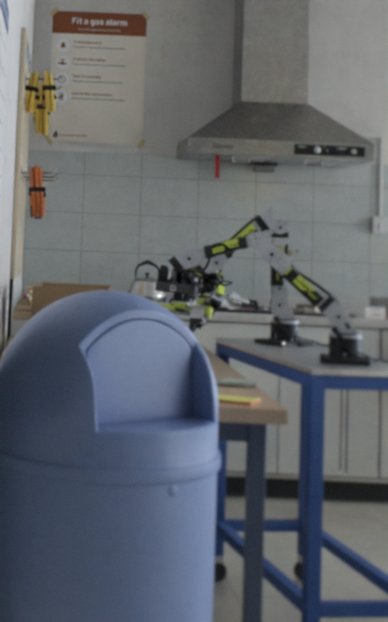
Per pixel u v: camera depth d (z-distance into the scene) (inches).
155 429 80.26
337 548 138.85
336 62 227.63
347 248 223.91
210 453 83.12
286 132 208.40
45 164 225.85
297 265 223.68
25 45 168.20
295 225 224.40
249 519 98.56
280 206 224.76
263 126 209.56
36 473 79.58
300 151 206.25
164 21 228.64
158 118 226.85
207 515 82.46
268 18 216.66
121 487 78.26
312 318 199.69
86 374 79.76
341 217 224.48
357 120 226.53
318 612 115.95
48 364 81.19
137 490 78.44
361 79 227.28
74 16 228.78
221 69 227.66
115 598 77.57
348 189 224.97
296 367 122.38
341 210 224.60
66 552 78.26
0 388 84.53
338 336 125.08
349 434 198.47
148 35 228.40
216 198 225.00
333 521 184.57
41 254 224.23
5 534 81.61
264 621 134.09
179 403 85.83
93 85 227.50
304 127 209.64
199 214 224.73
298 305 211.20
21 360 83.23
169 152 226.21
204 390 85.68
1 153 124.20
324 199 224.83
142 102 227.03
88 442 78.65
